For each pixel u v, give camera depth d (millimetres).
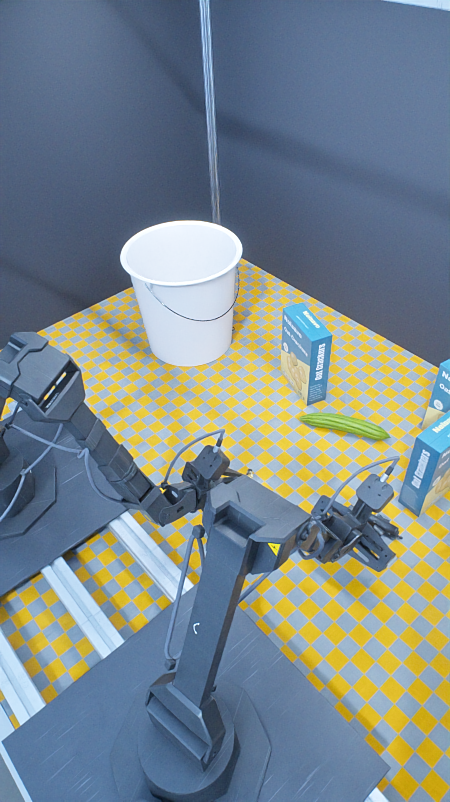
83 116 1331
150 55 1363
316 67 1235
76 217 1453
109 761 785
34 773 778
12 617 985
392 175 1222
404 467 1179
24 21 1151
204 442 1249
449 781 792
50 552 1019
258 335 1506
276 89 1348
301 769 769
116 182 1478
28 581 1032
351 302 1505
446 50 1013
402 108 1130
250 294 1640
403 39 1062
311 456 1210
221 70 1454
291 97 1326
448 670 895
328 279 1529
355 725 846
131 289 1683
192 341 1364
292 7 1208
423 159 1149
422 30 1028
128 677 862
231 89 1460
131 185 1512
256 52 1340
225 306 1346
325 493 1141
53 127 1298
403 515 1098
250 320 1553
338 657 916
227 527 570
